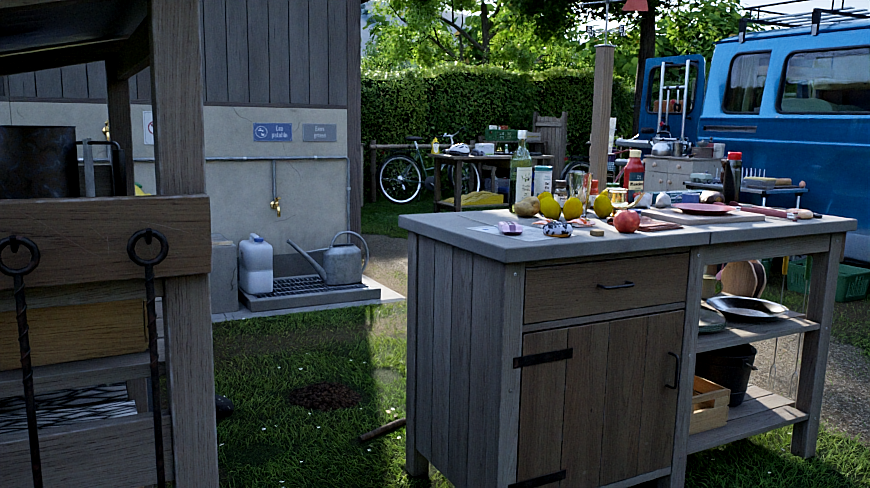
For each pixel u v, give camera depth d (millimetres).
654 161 5831
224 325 3885
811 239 2252
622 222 1889
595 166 3213
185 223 764
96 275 730
